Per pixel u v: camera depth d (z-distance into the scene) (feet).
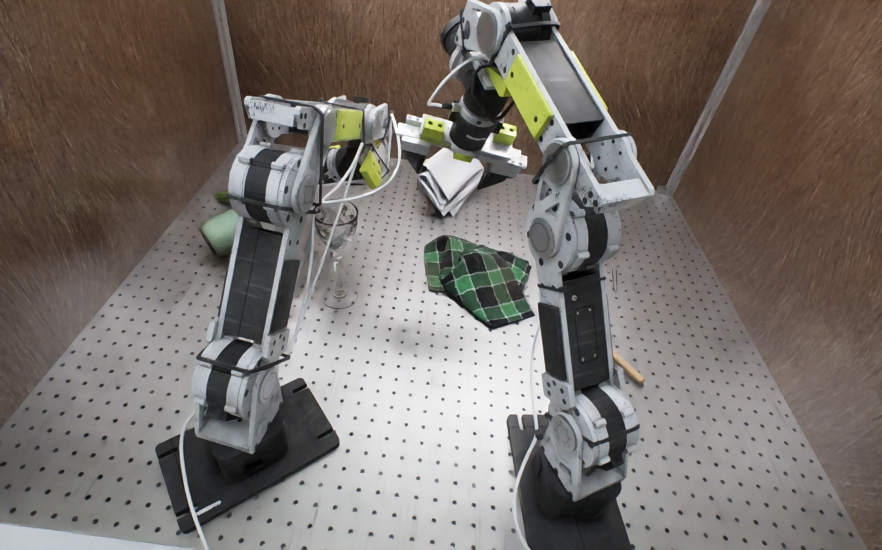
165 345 2.505
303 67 3.732
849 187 2.343
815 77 2.651
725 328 2.953
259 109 1.639
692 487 2.169
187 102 3.268
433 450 2.197
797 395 2.502
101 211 2.562
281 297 1.786
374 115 2.319
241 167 1.656
